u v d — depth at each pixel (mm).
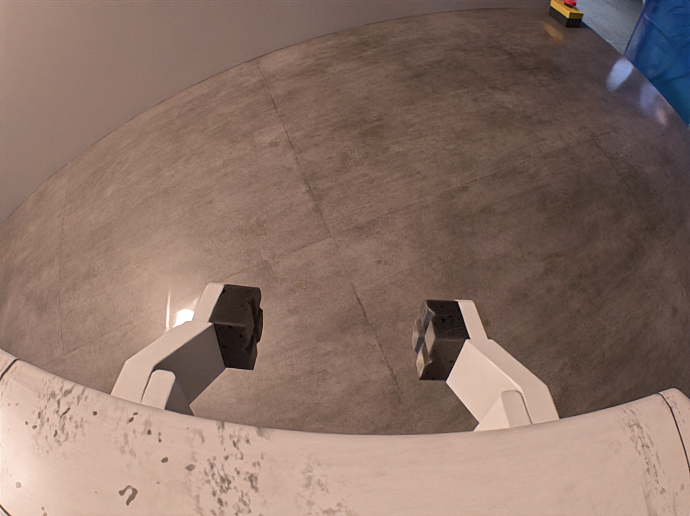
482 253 388
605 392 307
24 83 326
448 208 414
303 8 516
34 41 275
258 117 506
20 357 382
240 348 84
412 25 587
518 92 491
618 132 450
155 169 490
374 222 415
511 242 390
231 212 440
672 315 324
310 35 580
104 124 531
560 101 481
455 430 317
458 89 498
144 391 58
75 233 464
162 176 481
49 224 484
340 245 407
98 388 359
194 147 497
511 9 622
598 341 332
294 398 345
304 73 541
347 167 450
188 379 75
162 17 409
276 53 579
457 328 85
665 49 682
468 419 320
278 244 415
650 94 497
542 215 400
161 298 401
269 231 423
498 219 403
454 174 433
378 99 498
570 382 319
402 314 370
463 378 85
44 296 423
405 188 430
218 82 561
